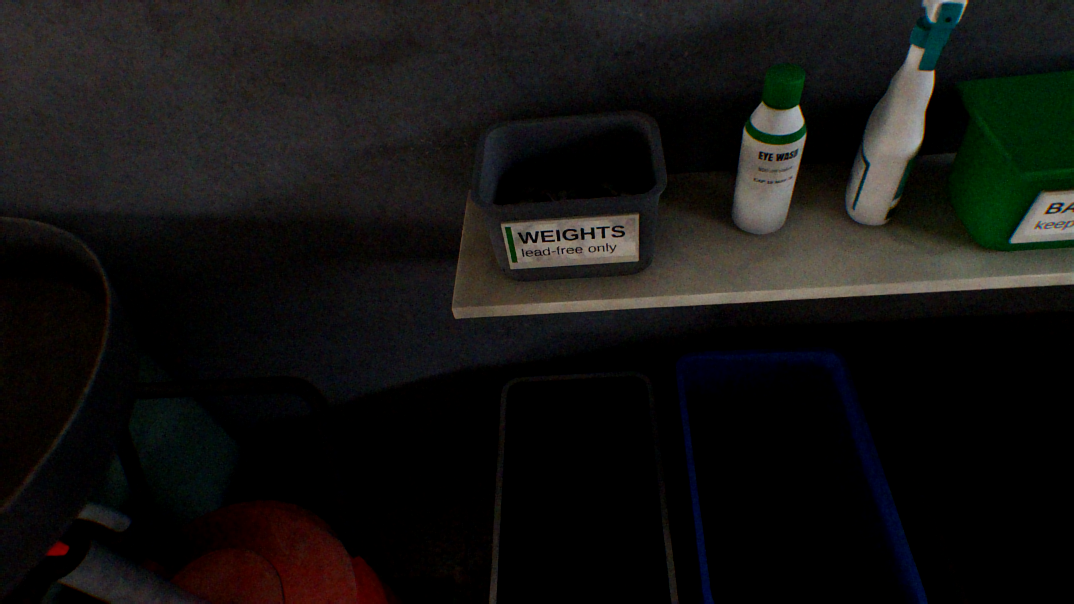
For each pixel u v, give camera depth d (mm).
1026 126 654
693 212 820
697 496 939
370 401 1359
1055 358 1184
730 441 1306
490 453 1531
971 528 1228
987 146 684
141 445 1137
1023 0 688
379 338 1185
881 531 923
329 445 863
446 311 1119
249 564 879
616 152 792
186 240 998
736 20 710
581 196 804
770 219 759
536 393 1192
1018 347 1049
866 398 1082
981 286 711
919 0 689
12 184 919
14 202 945
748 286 733
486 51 746
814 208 800
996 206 684
